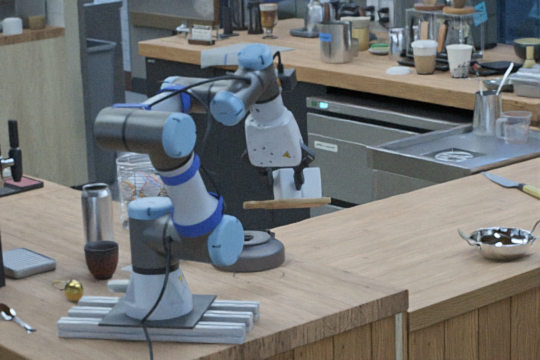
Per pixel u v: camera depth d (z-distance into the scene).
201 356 2.526
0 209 3.542
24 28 6.943
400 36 5.353
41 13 6.991
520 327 3.148
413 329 2.897
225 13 6.116
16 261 3.037
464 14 5.514
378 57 5.475
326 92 5.290
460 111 4.887
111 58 7.370
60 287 2.922
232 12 6.217
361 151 5.035
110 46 7.324
